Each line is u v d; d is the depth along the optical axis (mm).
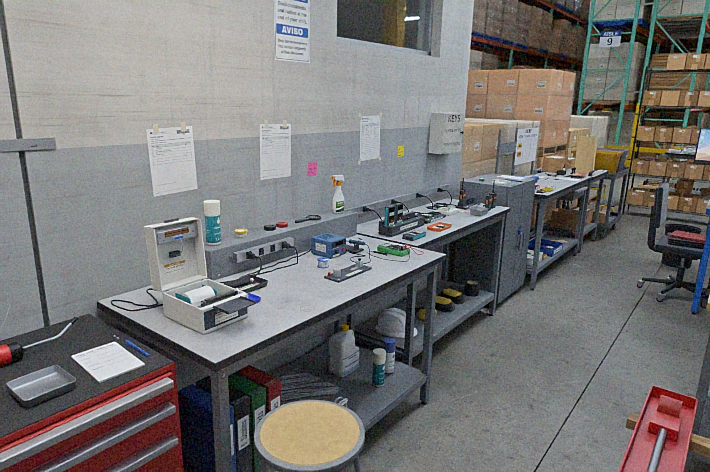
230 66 2307
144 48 1976
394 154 3504
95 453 1412
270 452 1517
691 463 2287
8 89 1643
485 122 5350
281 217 2737
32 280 1802
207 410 1885
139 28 1947
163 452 1597
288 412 1711
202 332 1722
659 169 7555
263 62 2454
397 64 3344
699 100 7096
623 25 12296
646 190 7884
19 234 1743
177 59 2094
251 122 2460
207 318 1721
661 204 4414
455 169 4282
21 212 1736
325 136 2904
